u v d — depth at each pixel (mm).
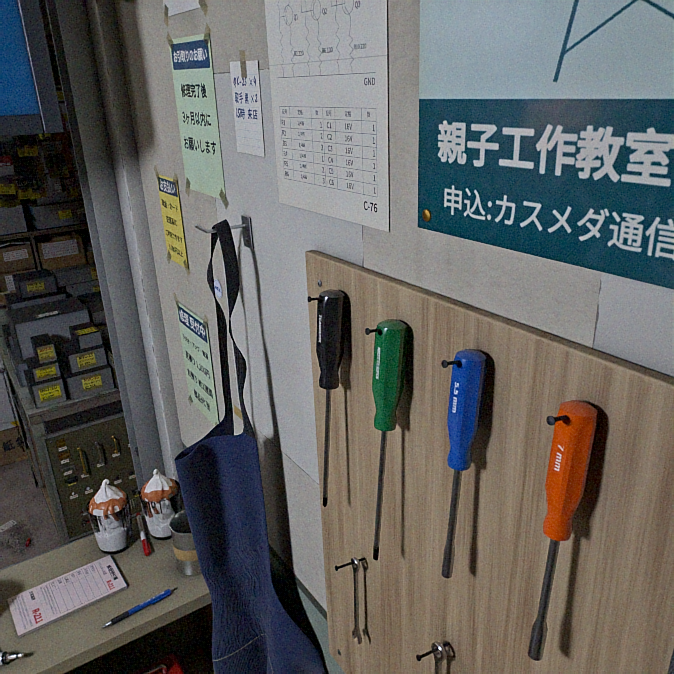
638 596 424
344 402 701
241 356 846
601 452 422
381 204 581
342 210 637
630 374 389
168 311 1241
